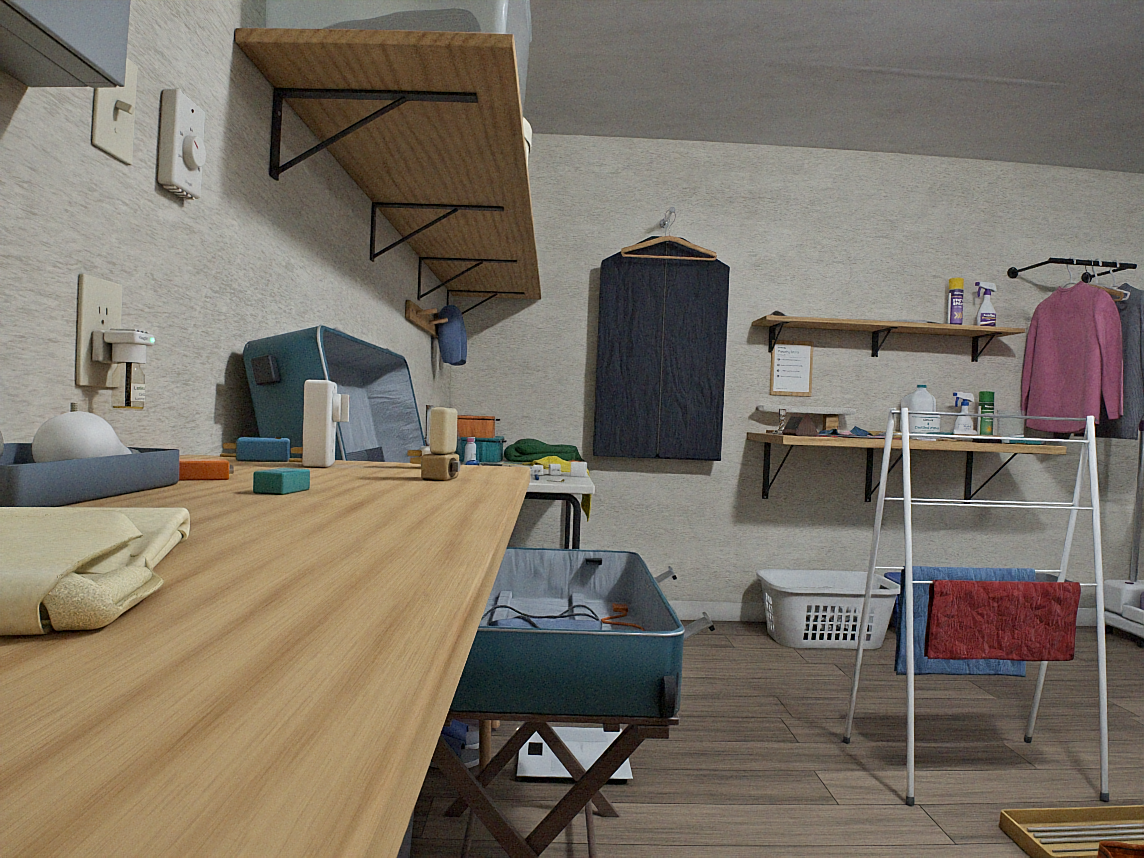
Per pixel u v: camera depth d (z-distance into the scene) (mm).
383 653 209
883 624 3049
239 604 252
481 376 3410
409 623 240
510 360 3410
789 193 3404
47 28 521
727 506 3445
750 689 2567
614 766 1151
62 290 692
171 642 208
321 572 308
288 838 116
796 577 3361
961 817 1721
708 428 3310
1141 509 3312
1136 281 3442
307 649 209
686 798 1801
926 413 1932
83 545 253
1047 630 1858
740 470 3441
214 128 990
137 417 836
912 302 3429
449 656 216
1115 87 2578
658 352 3300
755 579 3458
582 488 2214
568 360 3413
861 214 3412
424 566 329
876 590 2997
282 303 1280
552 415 3420
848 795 1828
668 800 1789
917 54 2465
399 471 822
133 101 784
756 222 3406
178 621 229
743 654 2958
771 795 1824
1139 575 3487
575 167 3386
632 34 2445
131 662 190
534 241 2235
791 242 3412
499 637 1080
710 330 3295
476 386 3411
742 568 3455
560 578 1734
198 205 958
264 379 1037
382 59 1080
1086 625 3479
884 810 1755
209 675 185
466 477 779
